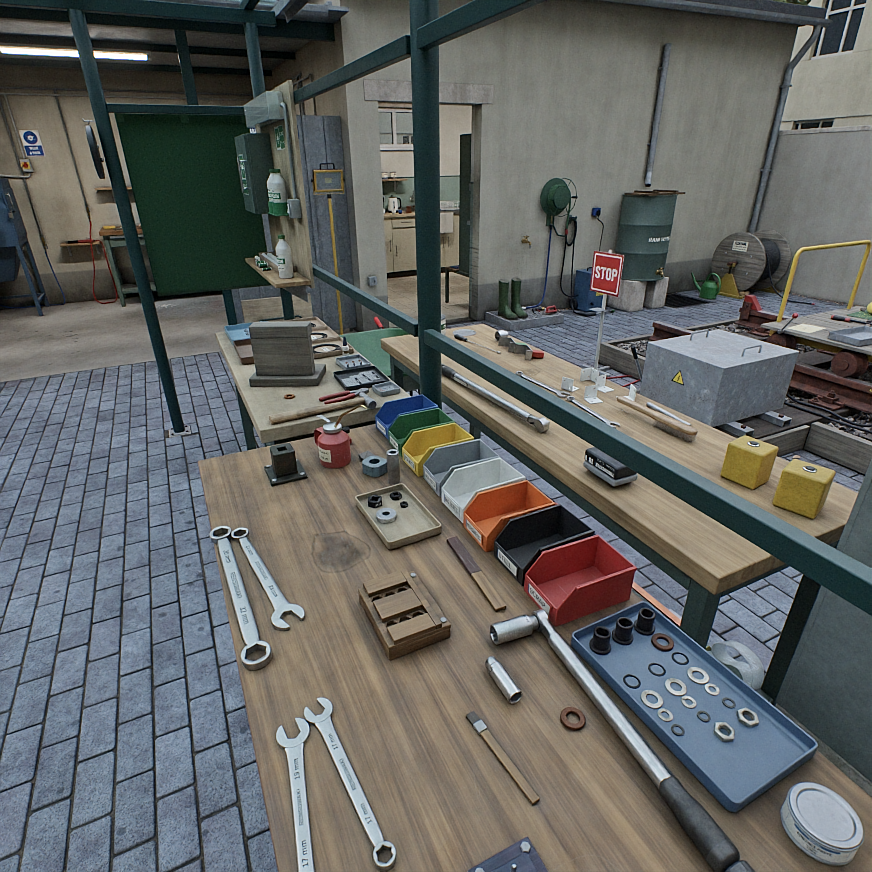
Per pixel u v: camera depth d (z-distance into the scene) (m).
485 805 0.673
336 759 0.721
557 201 5.669
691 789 0.686
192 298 7.331
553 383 1.949
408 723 0.773
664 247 6.029
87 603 2.202
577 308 6.397
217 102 7.025
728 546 1.114
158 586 2.285
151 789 1.538
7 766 1.605
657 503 1.258
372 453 1.473
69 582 2.325
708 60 5.976
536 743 0.743
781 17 5.791
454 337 2.469
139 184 3.031
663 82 5.764
